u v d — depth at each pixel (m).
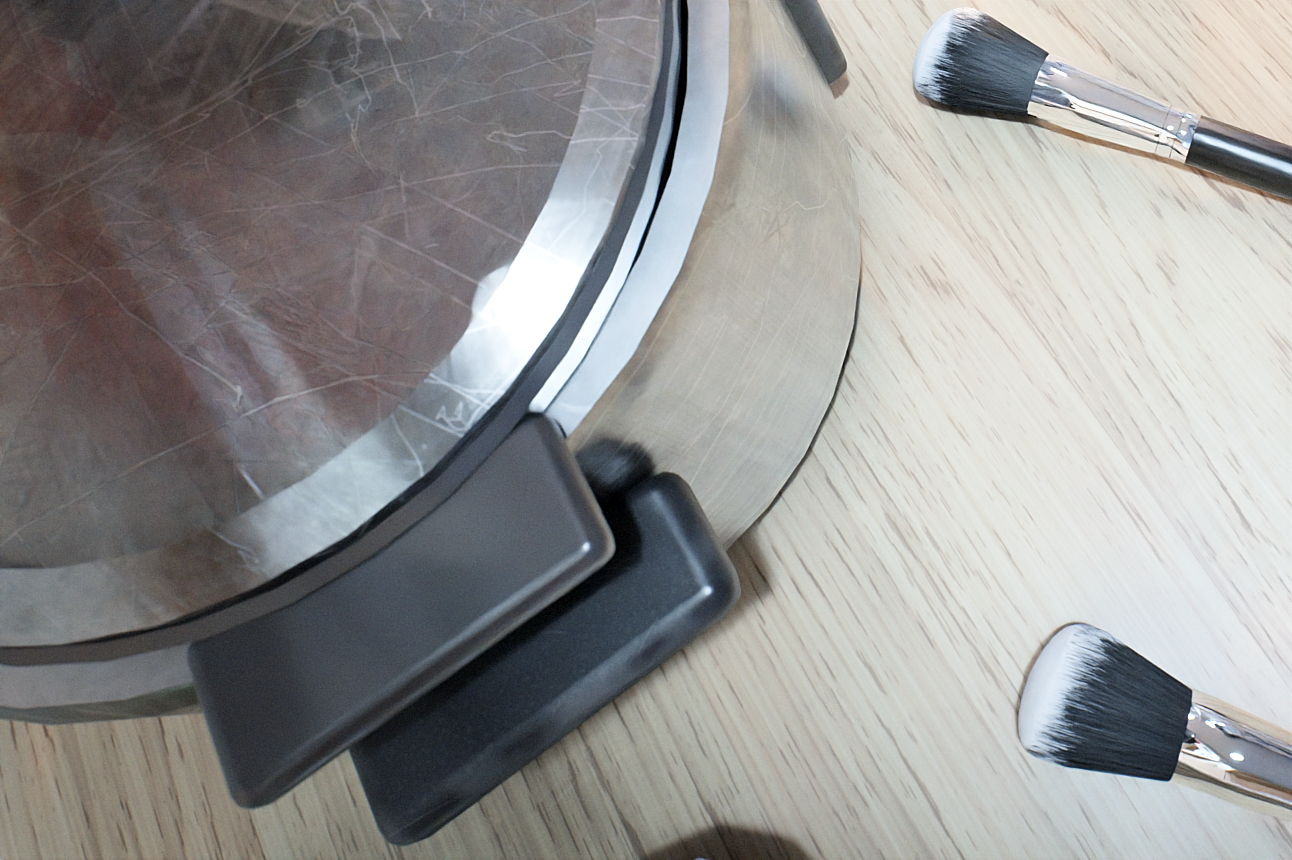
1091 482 0.385
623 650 0.254
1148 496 0.382
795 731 0.358
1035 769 0.351
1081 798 0.347
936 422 0.396
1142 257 0.416
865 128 0.444
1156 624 0.366
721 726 0.360
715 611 0.258
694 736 0.359
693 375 0.270
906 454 0.392
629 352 0.246
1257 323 0.404
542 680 0.252
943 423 0.395
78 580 0.214
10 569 0.215
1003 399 0.398
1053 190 0.429
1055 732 0.328
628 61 0.255
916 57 0.426
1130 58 0.450
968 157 0.436
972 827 0.345
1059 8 0.461
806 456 0.393
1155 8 0.459
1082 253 0.418
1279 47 0.449
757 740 0.358
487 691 0.251
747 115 0.276
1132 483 0.384
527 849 0.349
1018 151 0.436
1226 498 0.380
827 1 0.468
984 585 0.373
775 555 0.380
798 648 0.368
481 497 0.224
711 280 0.263
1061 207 0.426
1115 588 0.371
